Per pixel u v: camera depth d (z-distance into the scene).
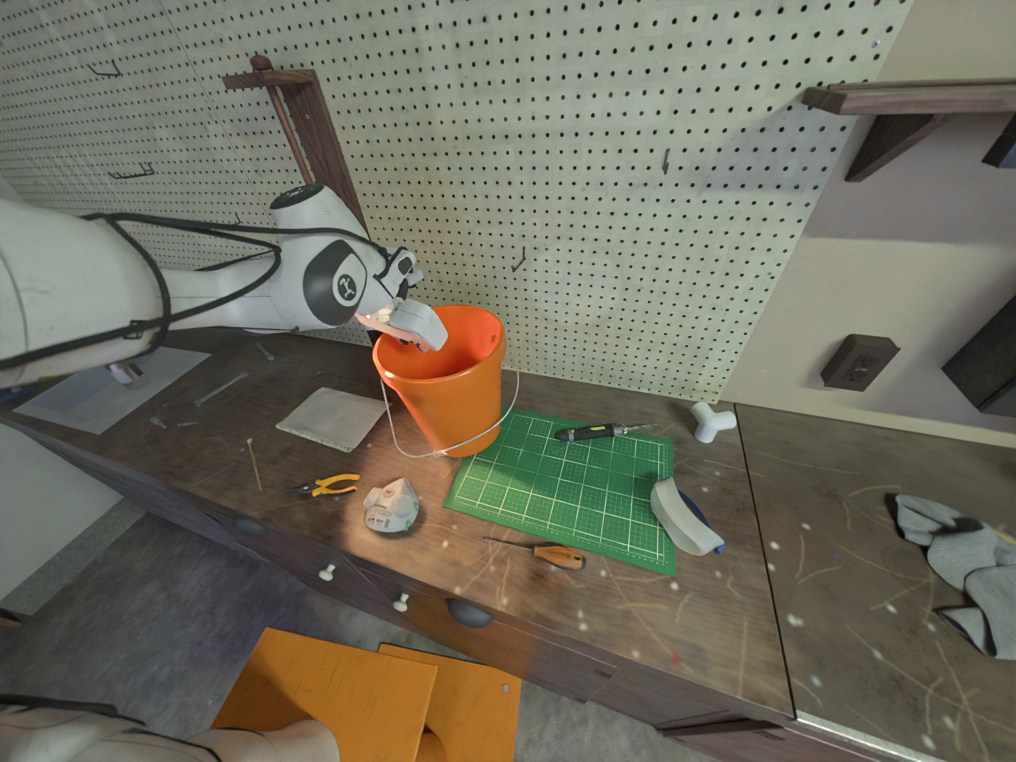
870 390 0.733
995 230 0.509
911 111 0.352
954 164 0.479
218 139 0.803
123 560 1.569
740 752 0.779
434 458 0.795
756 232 0.589
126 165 0.951
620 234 0.663
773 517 0.642
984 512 0.619
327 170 0.750
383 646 1.259
